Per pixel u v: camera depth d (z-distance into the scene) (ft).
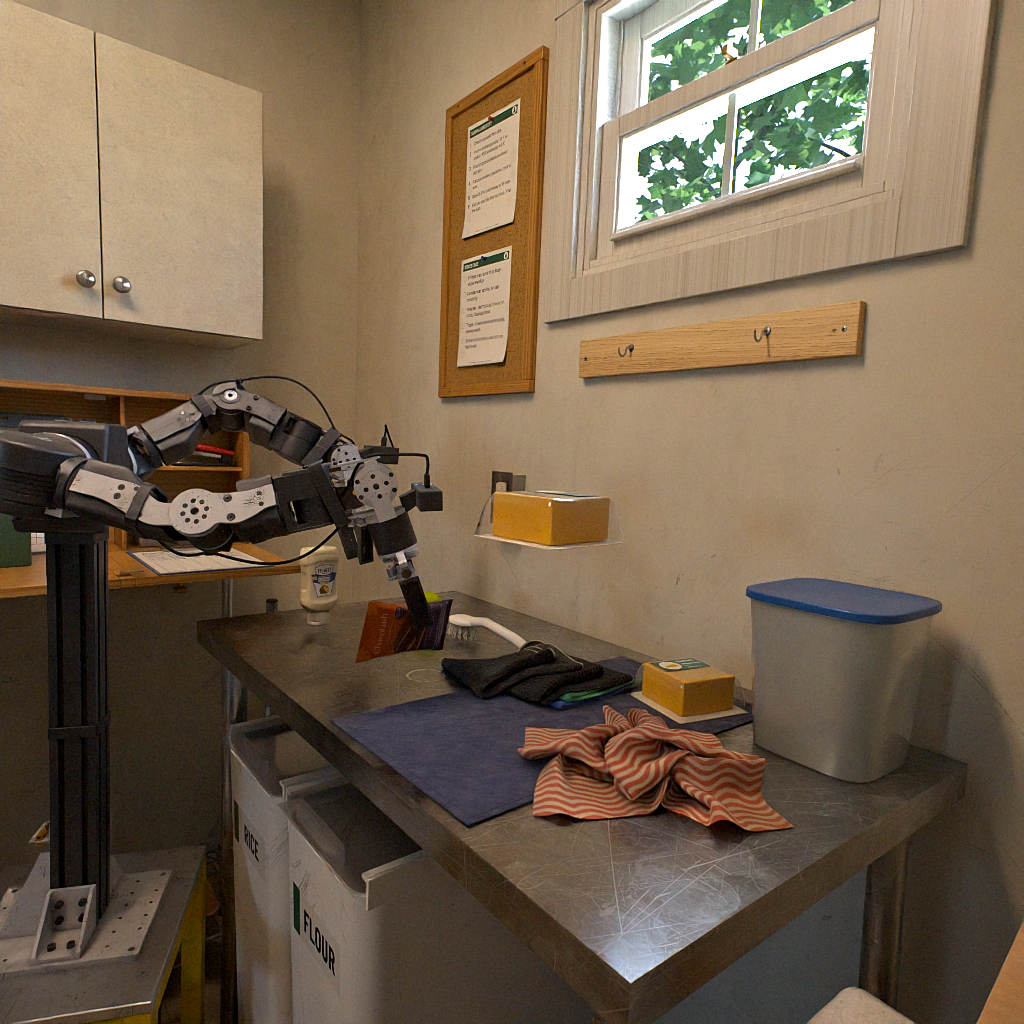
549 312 4.491
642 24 4.171
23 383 4.807
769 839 2.073
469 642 4.008
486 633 4.216
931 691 2.819
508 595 4.999
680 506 3.770
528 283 4.638
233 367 6.125
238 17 5.895
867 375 2.979
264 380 6.301
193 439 3.962
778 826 2.140
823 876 2.011
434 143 5.608
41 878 3.375
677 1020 3.894
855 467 3.028
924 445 2.812
